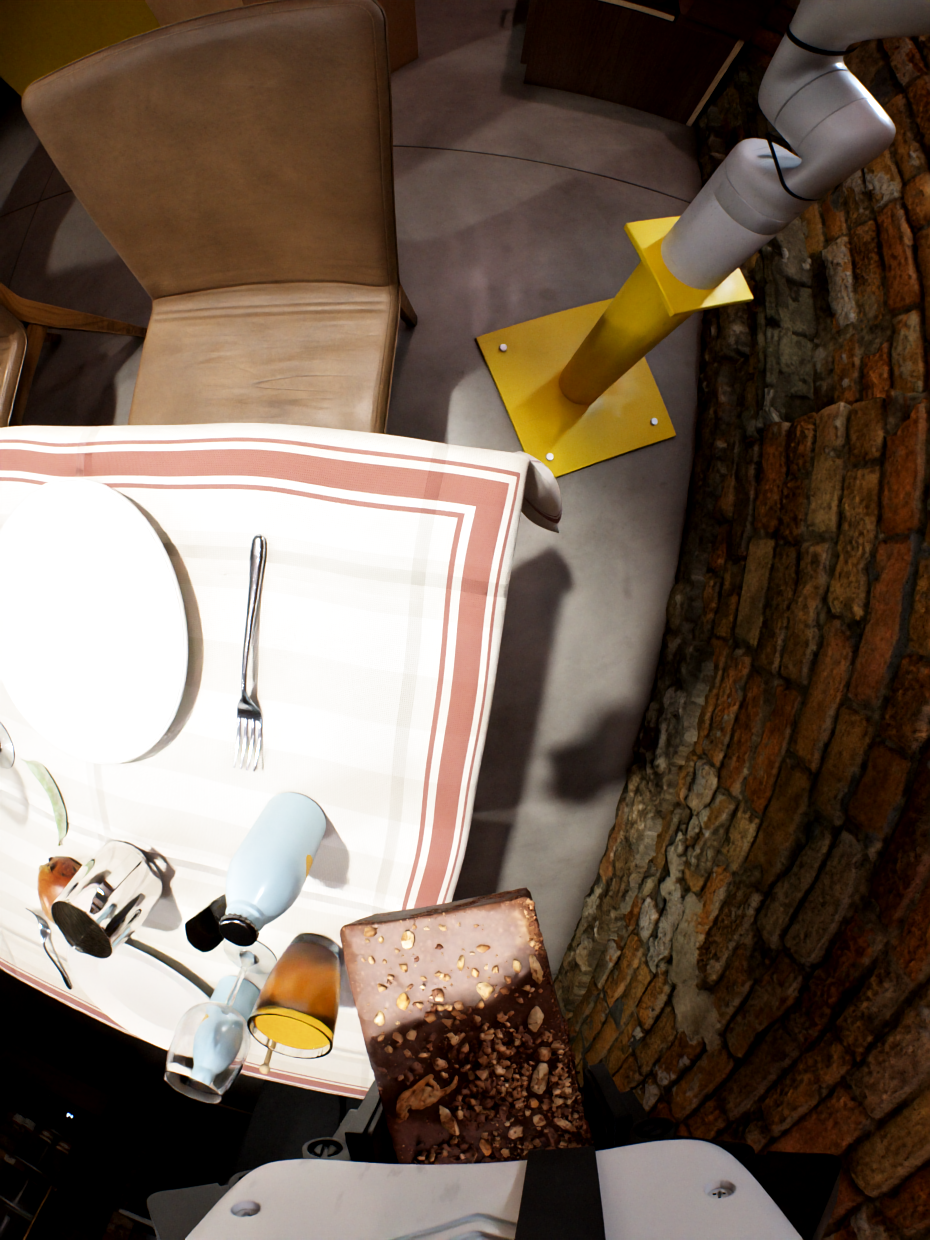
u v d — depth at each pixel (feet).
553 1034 0.326
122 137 0.917
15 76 1.612
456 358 3.342
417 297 3.244
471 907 0.393
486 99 2.808
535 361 3.306
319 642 1.217
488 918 0.384
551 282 3.212
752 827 2.261
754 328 2.621
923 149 0.956
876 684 1.579
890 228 1.427
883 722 1.497
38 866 1.397
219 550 1.171
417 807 1.294
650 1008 2.626
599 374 2.683
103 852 1.247
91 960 1.452
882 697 1.548
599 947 3.702
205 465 1.111
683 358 3.313
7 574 1.129
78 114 0.744
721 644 2.979
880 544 1.626
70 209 2.894
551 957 4.381
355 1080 1.608
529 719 3.857
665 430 3.392
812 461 2.145
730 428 3.000
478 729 1.252
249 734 1.265
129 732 1.214
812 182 0.699
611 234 3.108
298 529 1.161
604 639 3.737
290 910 1.385
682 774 3.171
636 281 1.712
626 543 3.598
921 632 1.352
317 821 1.240
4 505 1.134
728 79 2.110
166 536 1.162
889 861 1.272
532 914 0.379
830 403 2.326
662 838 3.252
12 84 1.699
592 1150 0.178
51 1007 5.008
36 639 1.192
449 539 1.150
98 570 1.154
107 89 0.699
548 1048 0.318
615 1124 0.247
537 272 3.196
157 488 1.127
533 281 3.213
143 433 1.102
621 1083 2.534
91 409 3.354
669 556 3.615
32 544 1.127
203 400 2.004
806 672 2.096
